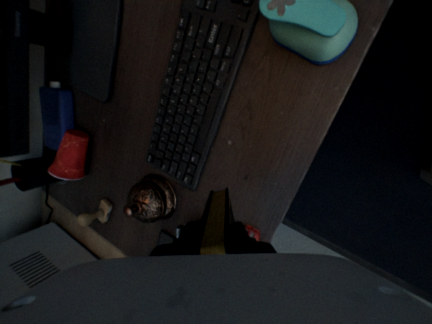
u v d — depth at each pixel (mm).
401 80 827
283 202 367
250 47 341
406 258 935
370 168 927
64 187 649
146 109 455
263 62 337
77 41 484
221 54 344
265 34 328
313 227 1080
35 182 547
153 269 61
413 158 858
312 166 1026
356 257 1019
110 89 477
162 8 393
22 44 384
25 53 393
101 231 612
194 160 406
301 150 338
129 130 488
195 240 131
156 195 435
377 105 874
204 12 348
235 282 50
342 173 977
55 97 526
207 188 428
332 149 975
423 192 865
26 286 555
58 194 671
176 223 482
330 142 973
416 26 780
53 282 57
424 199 868
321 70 306
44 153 660
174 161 427
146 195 429
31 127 662
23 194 724
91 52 472
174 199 463
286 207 367
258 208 389
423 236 893
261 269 59
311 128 326
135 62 444
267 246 109
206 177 424
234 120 376
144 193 431
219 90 357
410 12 780
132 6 420
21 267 592
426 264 908
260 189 380
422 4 763
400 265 949
